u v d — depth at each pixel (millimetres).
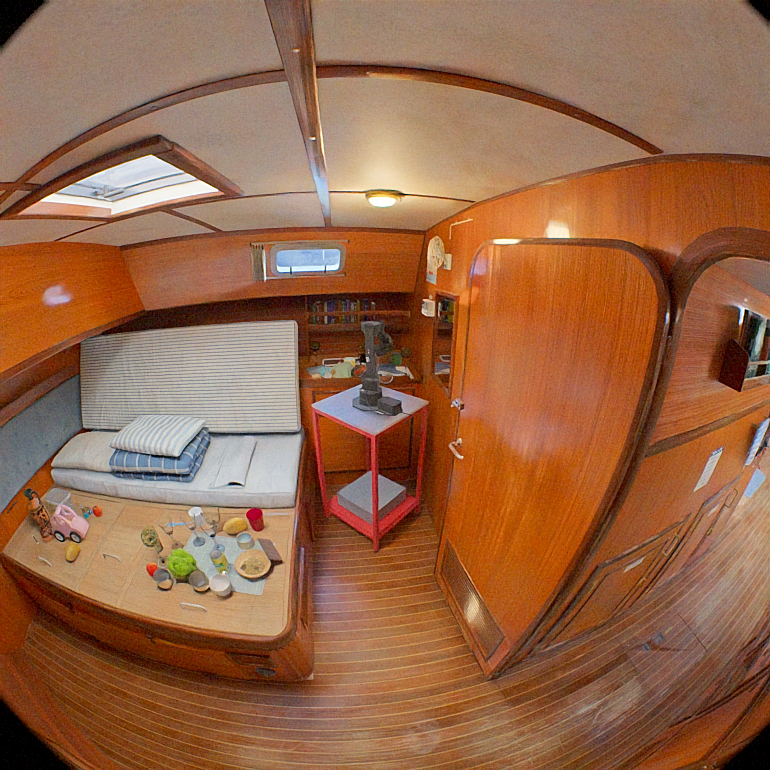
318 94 340
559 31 147
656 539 777
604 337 556
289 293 2061
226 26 140
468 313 1101
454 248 1490
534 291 756
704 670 522
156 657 756
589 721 597
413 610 1385
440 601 1438
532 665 996
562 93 277
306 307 2362
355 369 2188
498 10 140
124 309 1410
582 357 621
